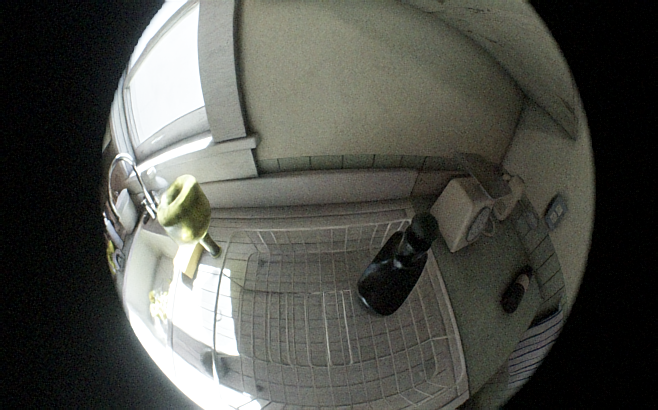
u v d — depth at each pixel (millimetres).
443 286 205
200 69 161
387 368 183
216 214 386
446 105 324
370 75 273
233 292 253
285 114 301
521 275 221
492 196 225
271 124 308
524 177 360
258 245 352
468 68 250
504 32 68
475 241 378
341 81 276
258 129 308
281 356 186
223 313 211
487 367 103
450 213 354
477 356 143
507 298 201
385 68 265
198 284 232
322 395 137
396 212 462
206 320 181
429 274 322
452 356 170
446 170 477
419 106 325
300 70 248
